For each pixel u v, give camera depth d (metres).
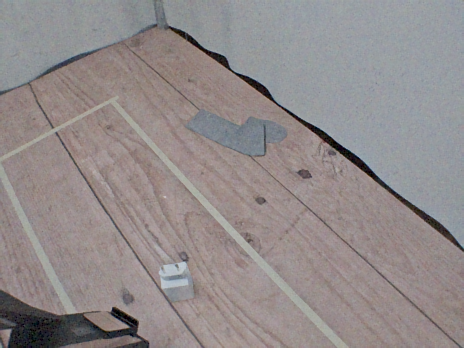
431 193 0.501
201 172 0.587
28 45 0.711
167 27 0.882
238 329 0.429
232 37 0.695
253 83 1.006
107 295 0.455
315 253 0.495
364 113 0.538
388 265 0.481
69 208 0.541
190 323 0.434
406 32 0.403
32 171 0.589
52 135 0.645
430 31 0.378
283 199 0.554
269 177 0.581
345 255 0.492
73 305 0.444
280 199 0.554
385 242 0.504
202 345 0.416
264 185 0.571
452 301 0.445
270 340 0.420
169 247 0.501
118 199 0.553
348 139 0.604
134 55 0.811
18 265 0.478
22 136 0.644
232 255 0.494
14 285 0.459
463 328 0.423
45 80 0.757
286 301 0.452
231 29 0.683
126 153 0.614
